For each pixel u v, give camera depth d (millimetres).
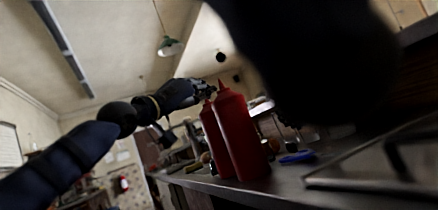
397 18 3865
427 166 256
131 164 6887
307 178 363
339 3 135
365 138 551
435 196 221
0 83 3886
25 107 4616
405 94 728
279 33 139
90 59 4307
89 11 3134
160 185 2057
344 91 153
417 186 223
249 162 560
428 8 3524
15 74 3953
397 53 157
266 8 134
